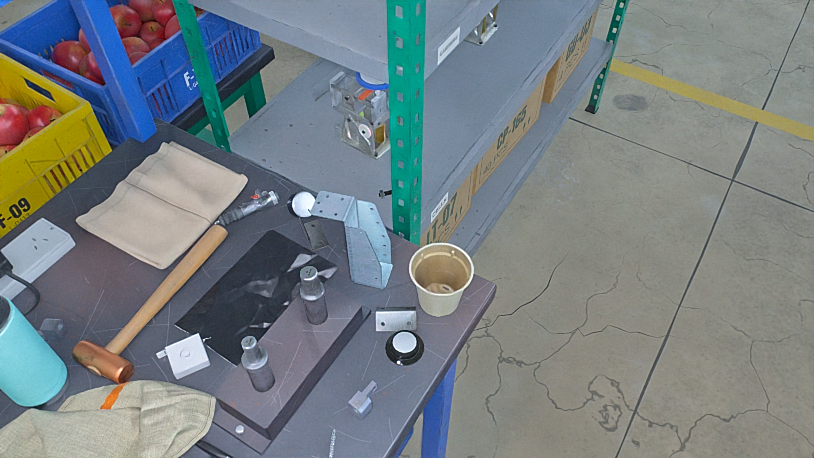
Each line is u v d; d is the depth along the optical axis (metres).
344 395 0.931
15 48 1.481
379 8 1.092
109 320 1.006
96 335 0.990
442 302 0.967
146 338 0.987
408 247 1.095
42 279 1.053
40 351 0.864
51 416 0.893
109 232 1.098
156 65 1.504
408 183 1.171
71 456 0.852
